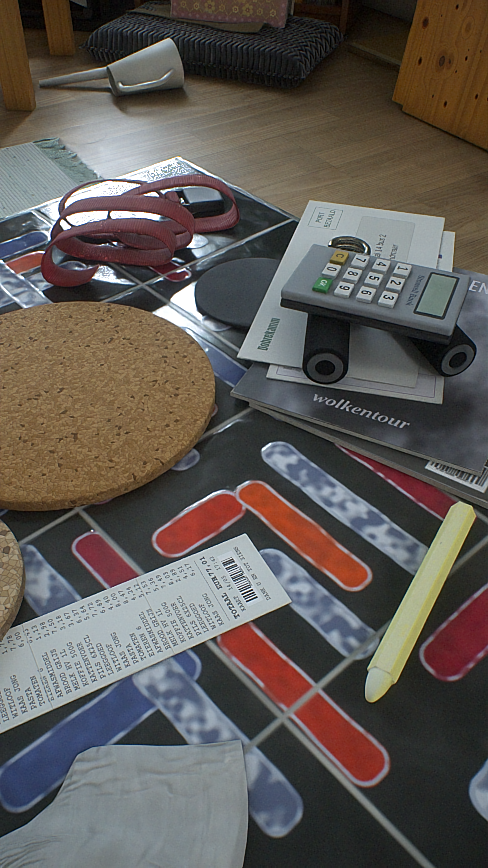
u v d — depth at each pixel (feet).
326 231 1.969
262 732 1.033
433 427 1.443
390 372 1.550
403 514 1.317
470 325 1.685
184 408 1.461
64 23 6.904
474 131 5.629
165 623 1.150
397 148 5.631
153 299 1.789
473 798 0.973
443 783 0.986
